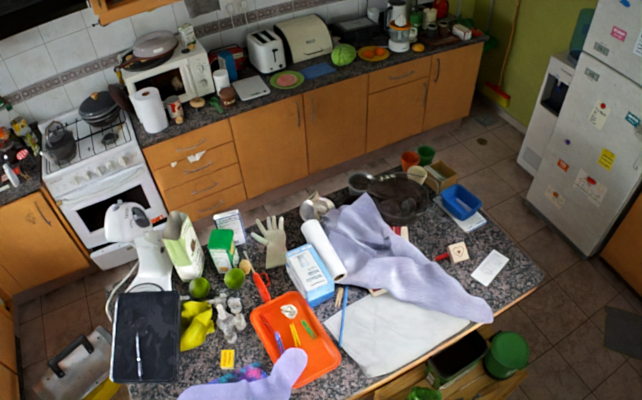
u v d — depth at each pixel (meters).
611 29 1.762
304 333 1.359
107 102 2.163
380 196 1.586
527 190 2.965
